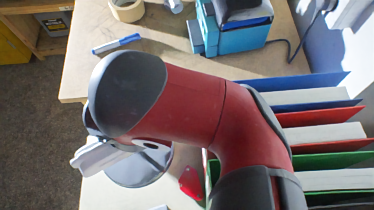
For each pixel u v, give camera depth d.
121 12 0.723
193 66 0.679
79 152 0.401
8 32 1.583
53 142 1.559
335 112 0.442
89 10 0.788
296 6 0.742
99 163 0.404
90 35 0.743
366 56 0.471
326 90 0.459
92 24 0.762
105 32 0.746
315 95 0.455
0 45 1.587
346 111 0.442
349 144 0.422
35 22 1.789
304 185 0.389
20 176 1.477
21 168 1.498
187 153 0.726
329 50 0.590
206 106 0.252
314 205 0.633
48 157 1.519
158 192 0.684
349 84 0.527
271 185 0.198
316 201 0.512
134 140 0.293
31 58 1.805
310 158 0.415
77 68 0.694
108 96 0.238
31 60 1.804
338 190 0.399
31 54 1.793
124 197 0.683
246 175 0.202
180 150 0.731
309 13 0.669
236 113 0.251
